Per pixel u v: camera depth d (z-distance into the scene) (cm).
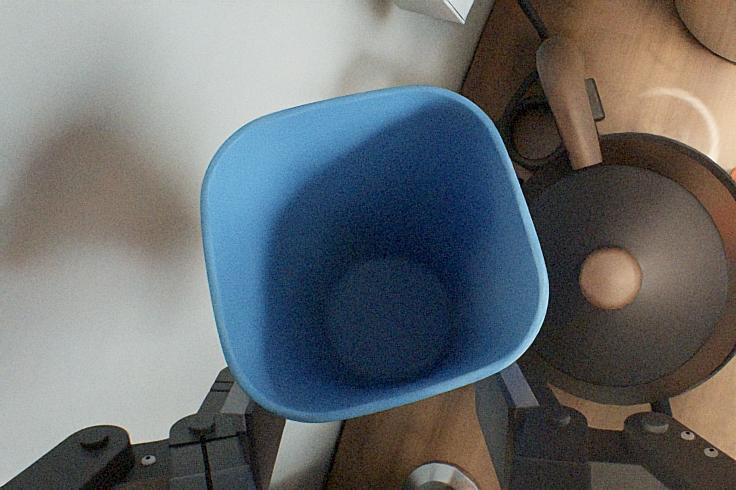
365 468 41.0
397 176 14.8
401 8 29.2
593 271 19.3
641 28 39.0
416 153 13.8
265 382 9.7
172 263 21.0
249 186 11.7
